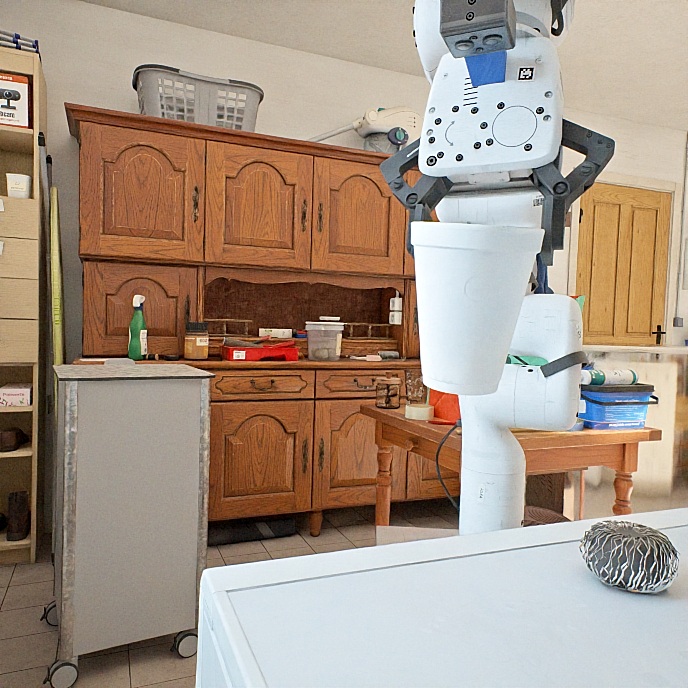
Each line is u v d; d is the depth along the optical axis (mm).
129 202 2507
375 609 411
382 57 3203
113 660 1793
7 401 2429
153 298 2621
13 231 2358
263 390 2637
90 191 2446
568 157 3879
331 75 3227
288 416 2709
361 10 2735
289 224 2786
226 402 2603
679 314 4343
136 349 2463
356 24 2862
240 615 397
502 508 856
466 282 371
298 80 3158
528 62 417
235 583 444
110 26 2800
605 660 359
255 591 432
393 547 524
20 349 2388
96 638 1682
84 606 1661
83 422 1633
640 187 4127
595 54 3113
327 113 3230
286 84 3134
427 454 1784
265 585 444
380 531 1040
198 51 2956
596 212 4000
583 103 3782
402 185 450
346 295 3307
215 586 439
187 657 1812
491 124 416
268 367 2655
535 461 1677
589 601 435
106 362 2080
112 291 2553
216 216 2646
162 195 2556
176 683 1689
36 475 2452
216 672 408
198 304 2696
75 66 2752
